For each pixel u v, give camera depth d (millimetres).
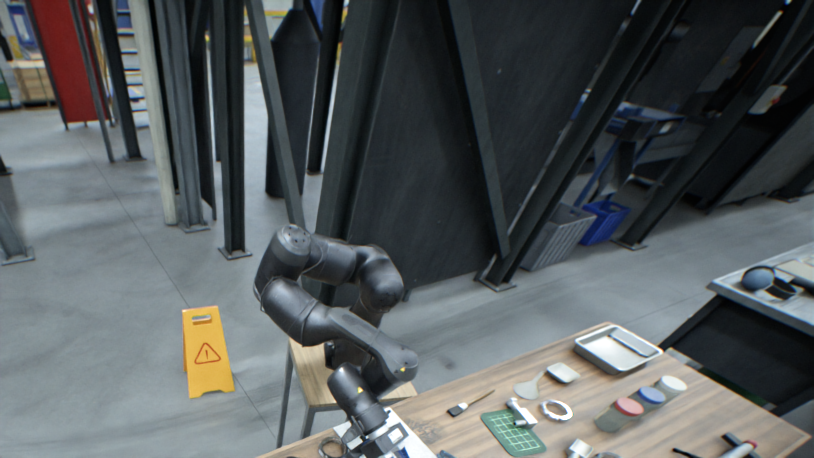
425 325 2964
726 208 4790
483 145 2178
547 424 1118
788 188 4985
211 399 2382
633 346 1357
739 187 4416
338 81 1681
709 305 1780
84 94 5816
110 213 4084
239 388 2452
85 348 2653
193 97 3435
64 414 2263
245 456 2113
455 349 2785
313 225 4062
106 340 2717
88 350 2641
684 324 1879
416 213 2491
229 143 2904
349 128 1726
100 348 2659
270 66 2190
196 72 3093
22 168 4860
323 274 972
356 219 2311
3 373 2468
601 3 1984
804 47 2809
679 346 1954
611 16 2065
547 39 1999
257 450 2142
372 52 1599
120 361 2579
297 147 4117
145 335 2768
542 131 2452
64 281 3194
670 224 4404
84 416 2258
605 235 3978
